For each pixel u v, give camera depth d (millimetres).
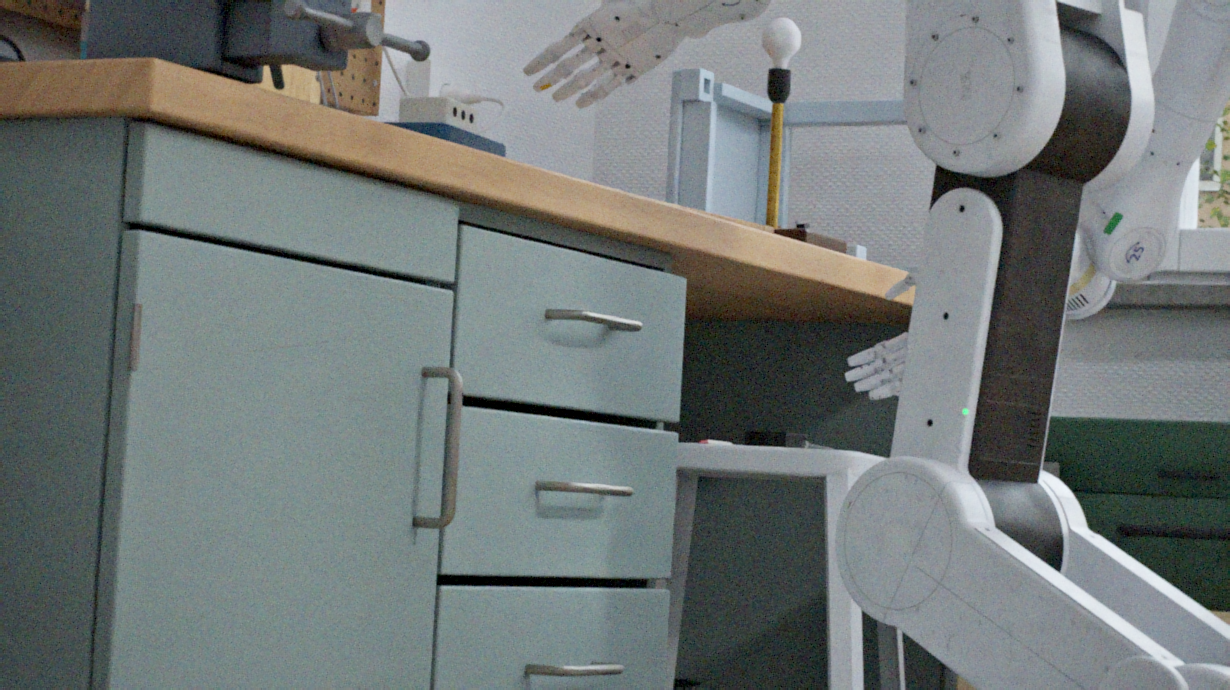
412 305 2439
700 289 3342
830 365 3727
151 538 2119
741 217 3698
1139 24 2682
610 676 2776
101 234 2112
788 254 3084
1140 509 3195
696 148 3527
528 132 3847
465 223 2571
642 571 2833
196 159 2160
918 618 2571
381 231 2393
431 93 3556
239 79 2287
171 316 2136
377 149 2348
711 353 3809
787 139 3726
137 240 2100
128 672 2097
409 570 2443
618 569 2787
